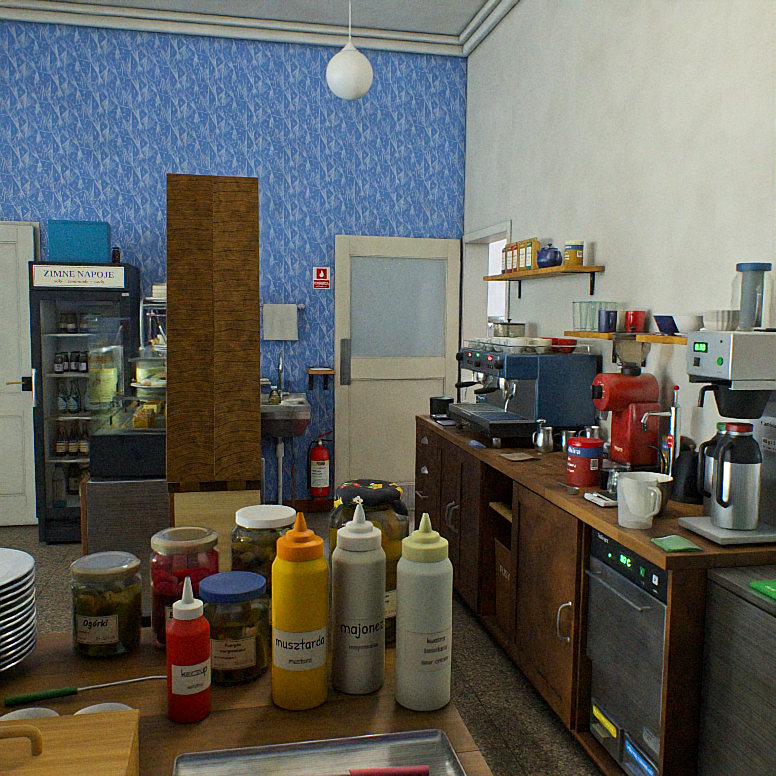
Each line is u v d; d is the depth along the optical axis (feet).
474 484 12.138
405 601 3.483
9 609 3.655
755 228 8.534
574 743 9.011
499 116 16.679
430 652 3.469
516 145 15.694
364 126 18.577
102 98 17.362
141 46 17.418
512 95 15.897
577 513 8.422
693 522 7.398
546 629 9.366
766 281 8.364
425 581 3.436
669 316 9.309
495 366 11.863
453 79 18.894
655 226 10.554
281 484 18.807
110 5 16.917
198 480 8.035
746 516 7.096
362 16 17.373
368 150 18.652
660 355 10.453
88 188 17.486
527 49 15.074
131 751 2.711
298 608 3.442
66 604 13.072
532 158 14.862
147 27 17.242
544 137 14.284
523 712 9.700
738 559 6.851
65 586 13.921
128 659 3.989
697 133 9.586
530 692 10.216
